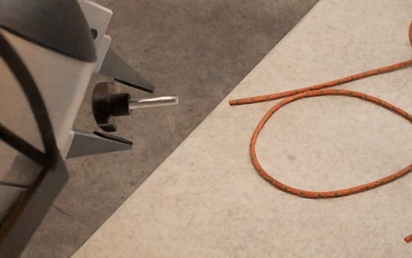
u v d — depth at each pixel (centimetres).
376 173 85.5
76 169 179.0
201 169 85.3
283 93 90.6
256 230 81.4
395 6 99.3
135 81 60.0
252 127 88.5
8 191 31.9
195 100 190.5
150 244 80.2
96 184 176.9
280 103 89.8
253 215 82.3
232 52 199.1
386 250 80.4
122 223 81.5
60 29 31.8
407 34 96.8
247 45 200.5
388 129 88.8
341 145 87.4
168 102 61.4
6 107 30.8
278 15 206.5
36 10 31.2
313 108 90.2
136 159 180.8
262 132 88.2
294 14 206.8
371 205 83.3
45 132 29.5
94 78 193.6
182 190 83.8
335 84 91.8
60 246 168.2
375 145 87.5
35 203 32.8
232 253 79.9
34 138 32.0
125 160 180.6
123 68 58.3
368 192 84.2
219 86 193.0
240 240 80.7
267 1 209.2
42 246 168.1
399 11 98.9
